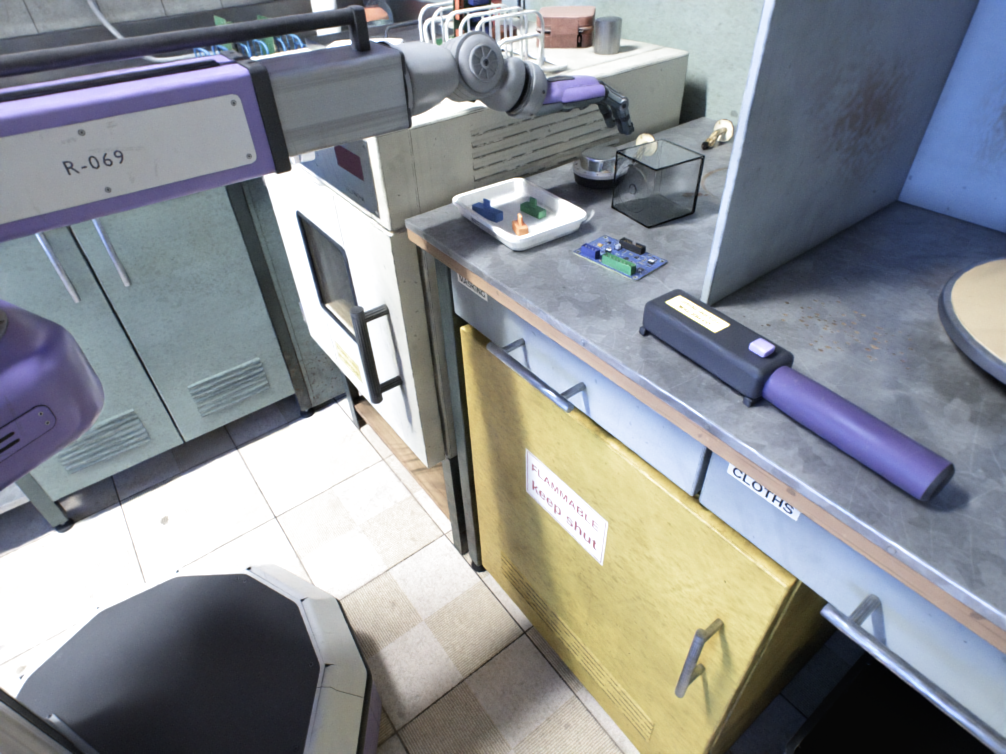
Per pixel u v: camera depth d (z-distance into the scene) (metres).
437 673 1.170
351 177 0.854
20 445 0.493
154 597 1.044
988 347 0.492
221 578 1.068
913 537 0.397
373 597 1.301
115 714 0.897
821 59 0.516
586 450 0.743
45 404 0.503
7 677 1.197
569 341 0.607
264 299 1.484
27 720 0.642
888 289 0.627
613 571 0.817
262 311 1.479
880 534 0.401
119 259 1.228
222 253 1.349
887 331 0.571
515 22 1.269
